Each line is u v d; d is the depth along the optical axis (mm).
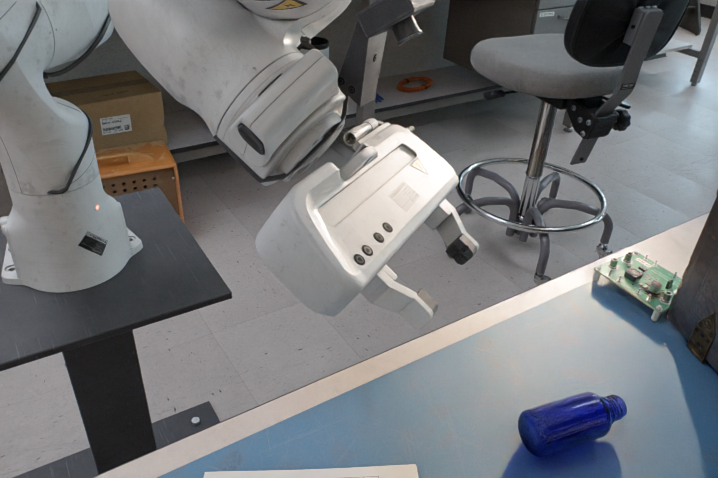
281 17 416
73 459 1331
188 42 406
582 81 1642
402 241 411
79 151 764
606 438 445
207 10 408
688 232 697
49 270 813
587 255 2121
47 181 753
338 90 407
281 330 1726
